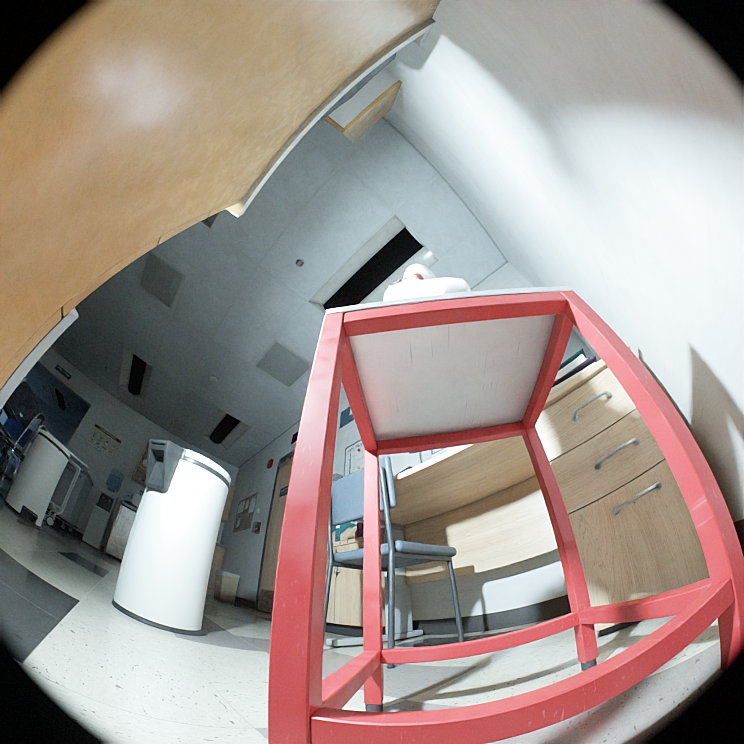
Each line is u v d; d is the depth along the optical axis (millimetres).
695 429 393
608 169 285
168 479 769
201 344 3023
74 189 83
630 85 106
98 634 167
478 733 53
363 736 62
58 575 299
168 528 664
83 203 101
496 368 500
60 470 1056
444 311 386
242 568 2901
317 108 389
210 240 2193
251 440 4413
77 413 4272
